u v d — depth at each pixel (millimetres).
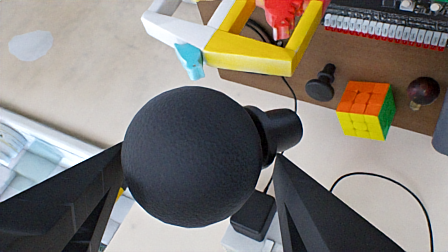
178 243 639
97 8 1015
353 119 561
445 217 580
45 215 100
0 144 833
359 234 103
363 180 633
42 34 1001
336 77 597
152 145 117
